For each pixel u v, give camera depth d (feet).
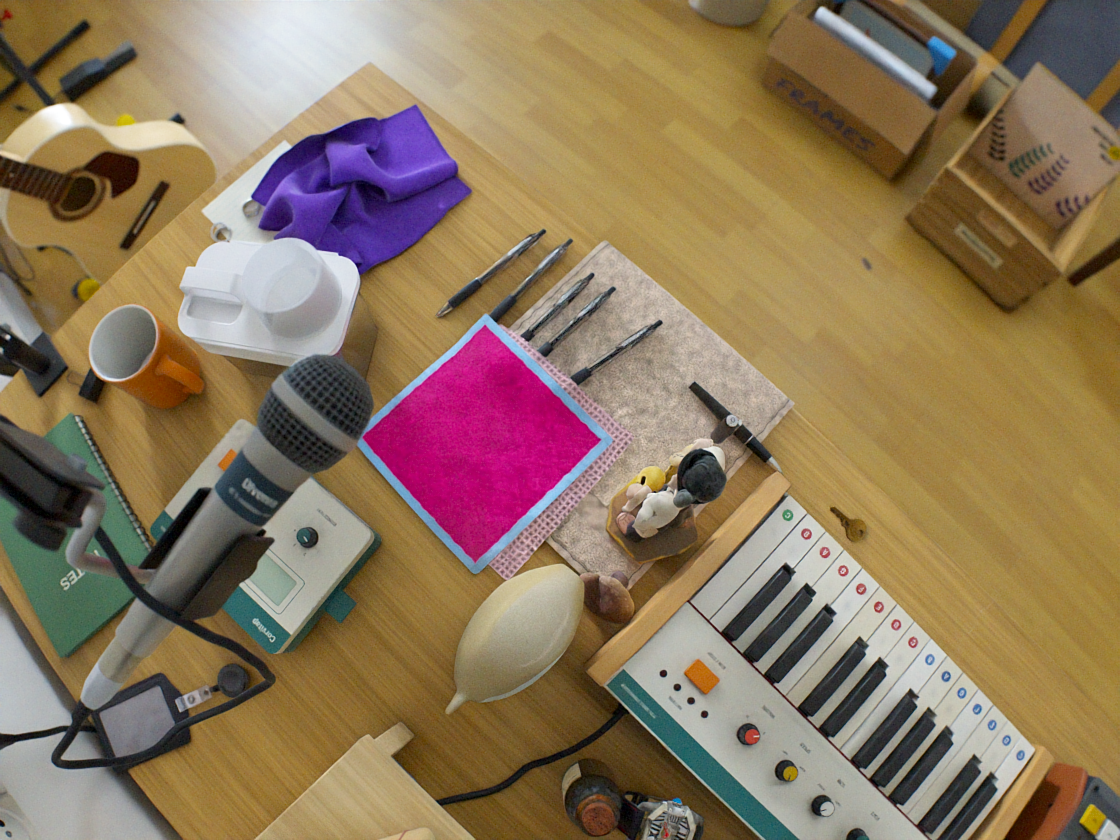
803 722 1.775
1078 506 4.552
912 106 4.536
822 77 4.844
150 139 4.041
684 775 1.929
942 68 4.685
